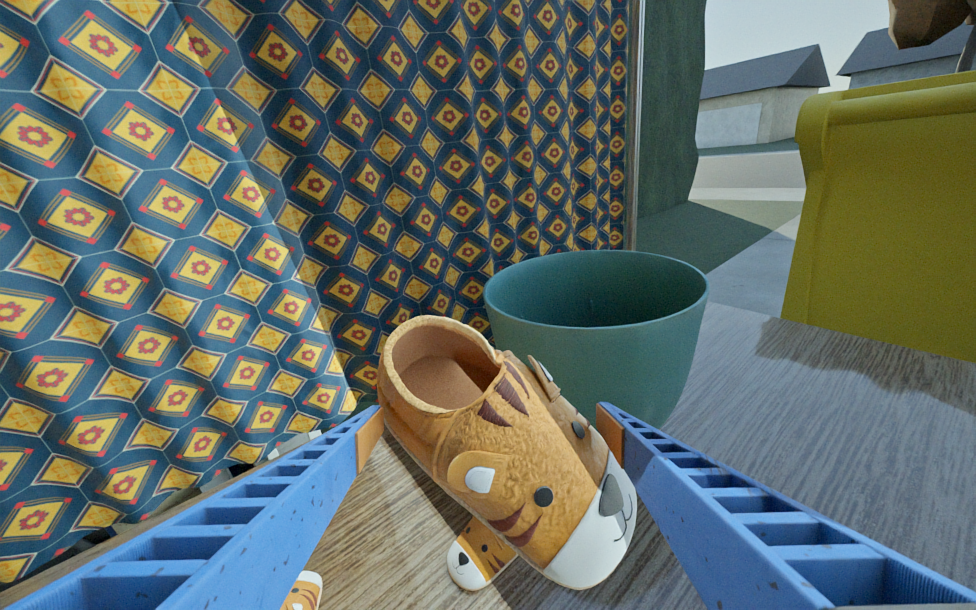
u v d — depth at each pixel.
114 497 0.474
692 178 6.556
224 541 0.068
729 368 0.663
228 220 0.488
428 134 0.641
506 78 0.704
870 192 1.144
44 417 0.426
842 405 0.549
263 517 0.072
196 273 0.482
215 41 0.436
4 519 0.423
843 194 1.194
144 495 0.498
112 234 0.432
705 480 0.089
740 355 0.696
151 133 0.428
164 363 0.489
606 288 0.642
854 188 1.169
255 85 0.482
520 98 0.718
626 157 5.235
